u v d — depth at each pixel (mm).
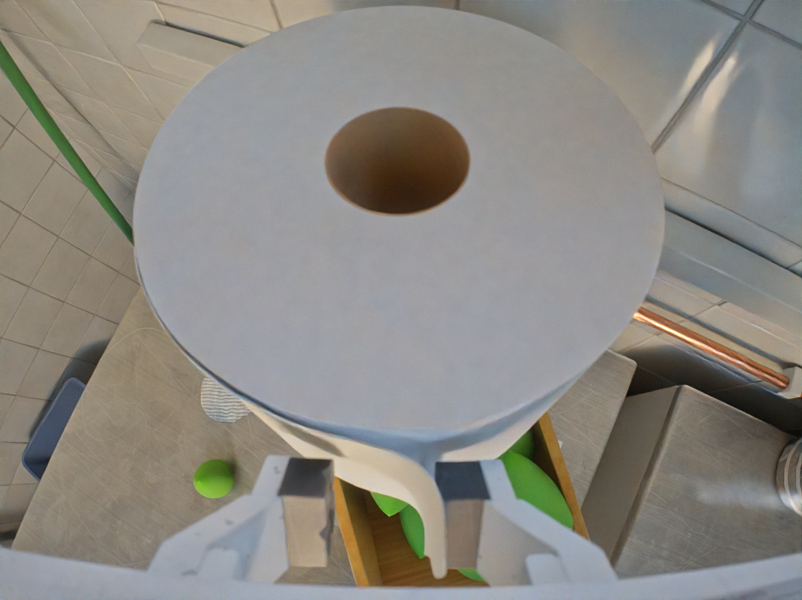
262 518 89
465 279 107
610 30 259
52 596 54
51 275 1254
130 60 574
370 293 106
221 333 103
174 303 106
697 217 371
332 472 108
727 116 269
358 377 98
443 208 116
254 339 102
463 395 96
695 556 507
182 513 550
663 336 614
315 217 115
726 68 240
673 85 271
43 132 1043
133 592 57
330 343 101
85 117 903
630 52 266
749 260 359
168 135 129
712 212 356
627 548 516
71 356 1453
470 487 99
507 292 106
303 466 105
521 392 96
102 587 57
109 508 555
